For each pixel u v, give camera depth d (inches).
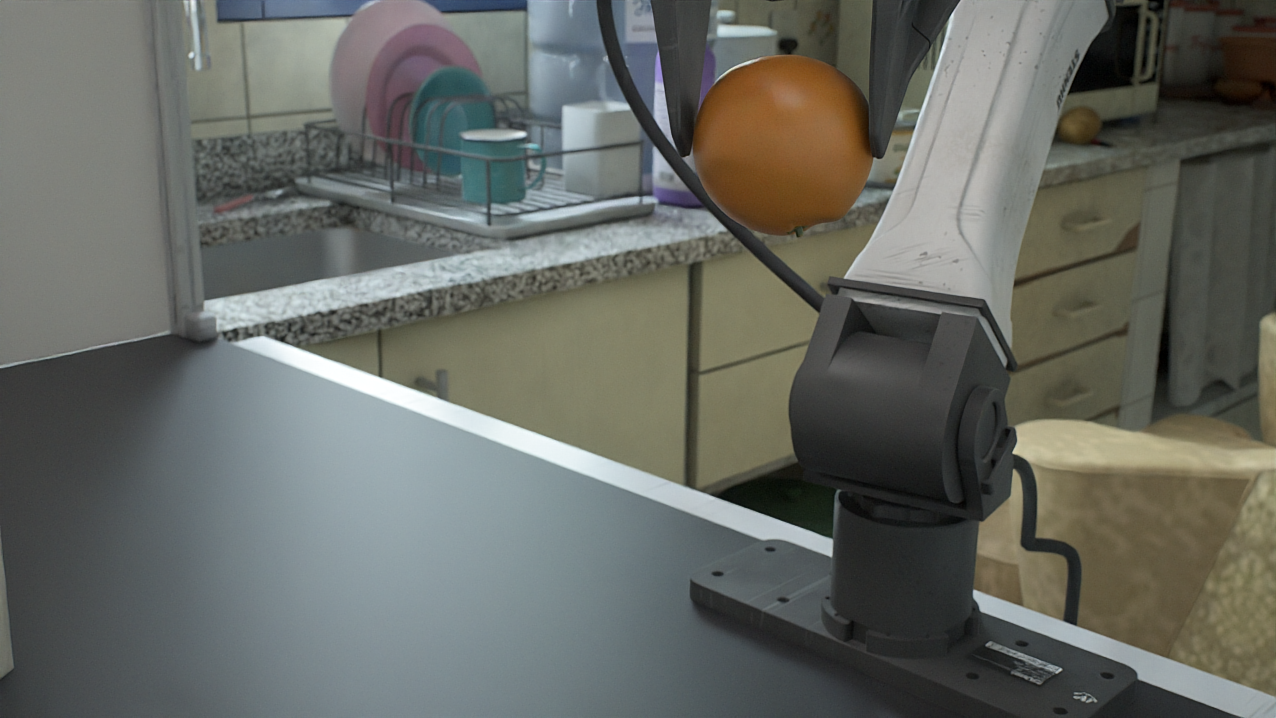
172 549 28.99
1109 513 60.83
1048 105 24.89
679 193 72.96
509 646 25.25
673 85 15.82
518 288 59.37
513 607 26.70
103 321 42.71
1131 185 97.33
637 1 75.45
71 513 30.68
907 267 23.42
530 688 23.86
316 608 26.56
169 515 30.65
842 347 23.34
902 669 23.85
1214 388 118.69
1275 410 82.40
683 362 69.13
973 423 22.30
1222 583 60.99
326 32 78.13
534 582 27.74
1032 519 28.01
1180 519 60.75
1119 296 99.51
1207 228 108.41
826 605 25.26
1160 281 103.56
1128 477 60.19
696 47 16.56
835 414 22.91
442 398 56.90
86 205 41.60
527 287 59.71
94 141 41.38
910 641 24.06
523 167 68.01
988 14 24.78
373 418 36.86
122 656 24.73
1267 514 59.42
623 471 33.81
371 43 75.45
